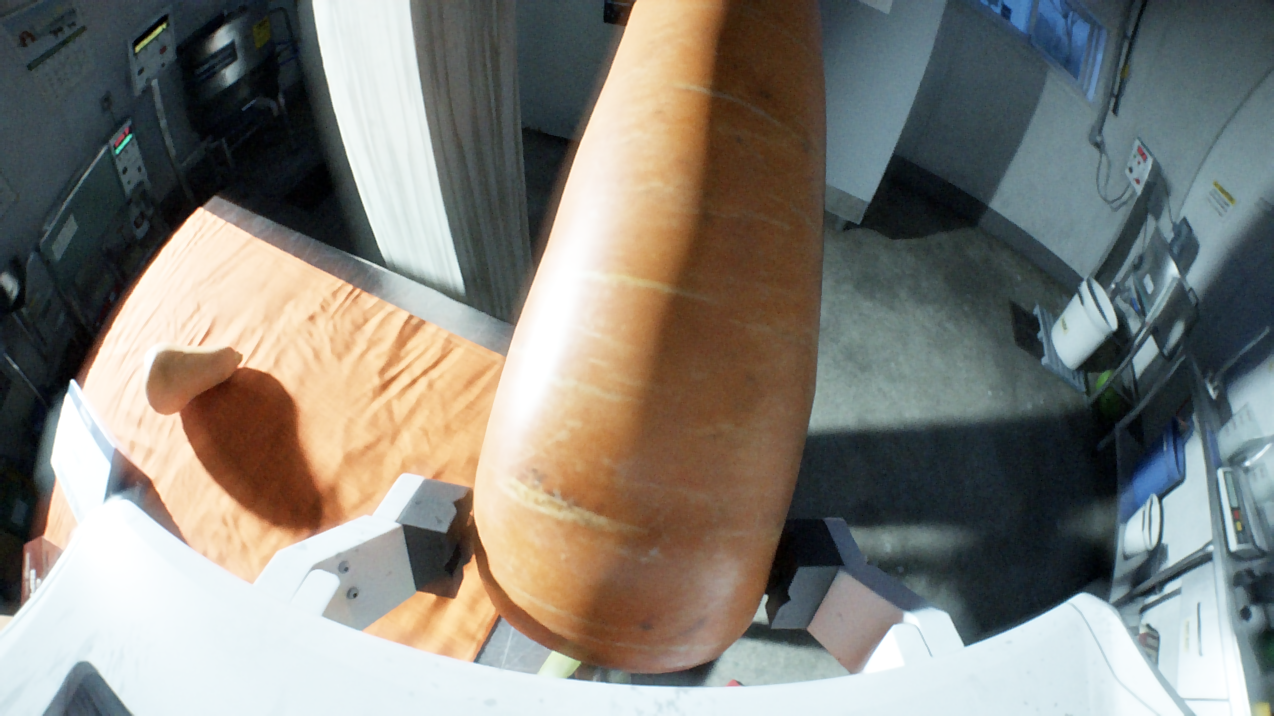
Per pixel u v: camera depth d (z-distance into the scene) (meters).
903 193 2.104
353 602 0.068
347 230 1.713
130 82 0.708
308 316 0.380
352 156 0.439
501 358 0.369
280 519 0.281
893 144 1.374
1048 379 1.524
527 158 1.991
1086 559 1.036
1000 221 1.947
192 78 1.145
